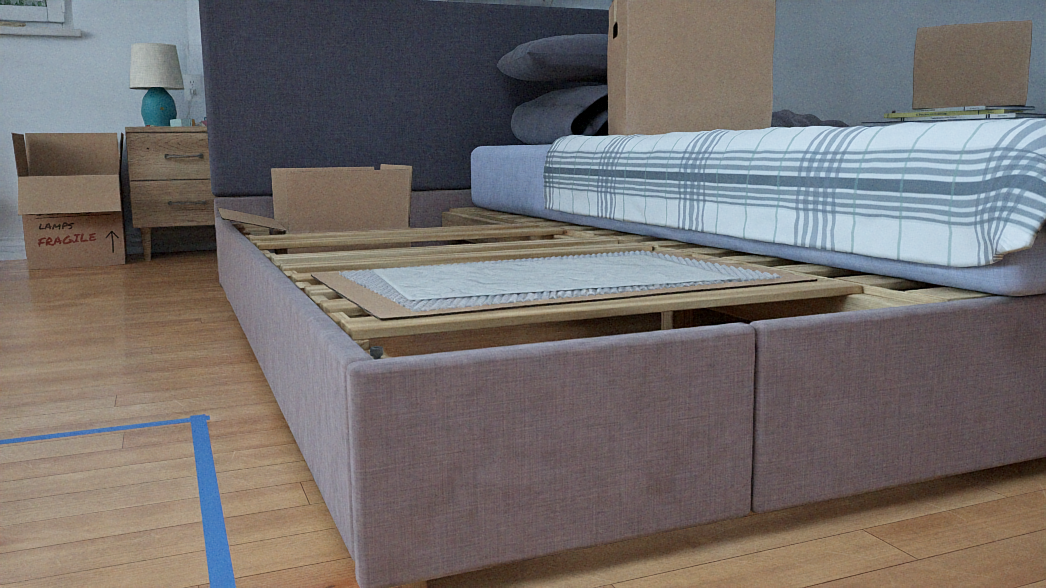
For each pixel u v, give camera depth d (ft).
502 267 4.420
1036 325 3.570
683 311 5.310
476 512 2.743
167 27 12.544
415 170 9.281
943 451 3.473
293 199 6.781
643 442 2.939
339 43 8.809
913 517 3.385
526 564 3.044
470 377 2.672
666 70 6.648
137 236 12.756
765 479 3.156
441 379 2.637
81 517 3.488
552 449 2.813
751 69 6.669
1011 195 3.240
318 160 8.892
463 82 9.342
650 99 6.683
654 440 2.954
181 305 8.336
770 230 4.648
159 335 6.970
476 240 8.459
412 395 2.610
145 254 11.814
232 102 8.511
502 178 8.410
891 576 2.925
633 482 2.946
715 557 3.077
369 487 2.600
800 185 4.427
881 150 3.963
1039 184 3.175
